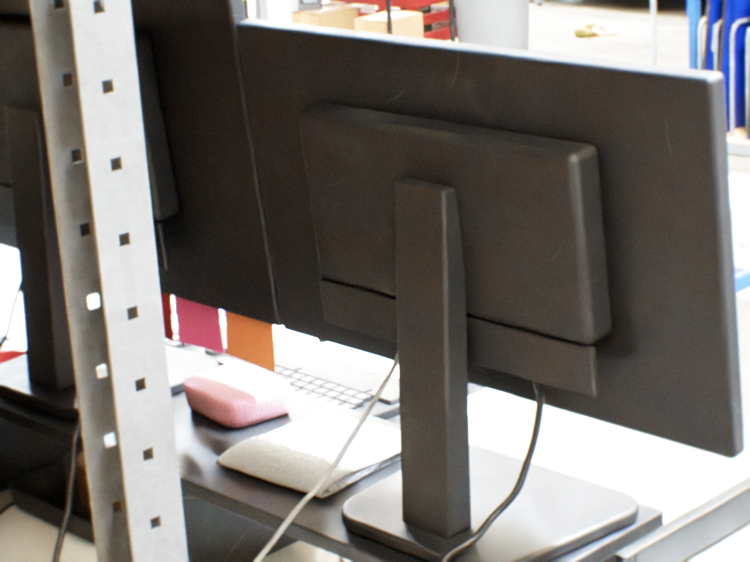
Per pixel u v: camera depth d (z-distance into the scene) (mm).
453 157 1477
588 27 9719
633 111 1369
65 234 1208
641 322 1438
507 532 1568
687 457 1901
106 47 1153
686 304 1398
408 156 1515
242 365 1950
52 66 1178
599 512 1594
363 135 1547
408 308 1538
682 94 1331
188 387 1913
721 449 1423
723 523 1850
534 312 1471
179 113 1788
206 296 1863
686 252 1380
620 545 1584
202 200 1810
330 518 1650
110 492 1274
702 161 1339
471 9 9024
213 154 1771
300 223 1707
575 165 1389
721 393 1403
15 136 1918
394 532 1582
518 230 1452
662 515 1622
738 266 5134
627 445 1941
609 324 1452
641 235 1406
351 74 1583
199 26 1717
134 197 1189
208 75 1733
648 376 1453
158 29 1765
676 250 1386
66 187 1202
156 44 1776
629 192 1400
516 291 1478
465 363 1535
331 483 1696
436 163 1494
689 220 1367
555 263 1435
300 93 1641
